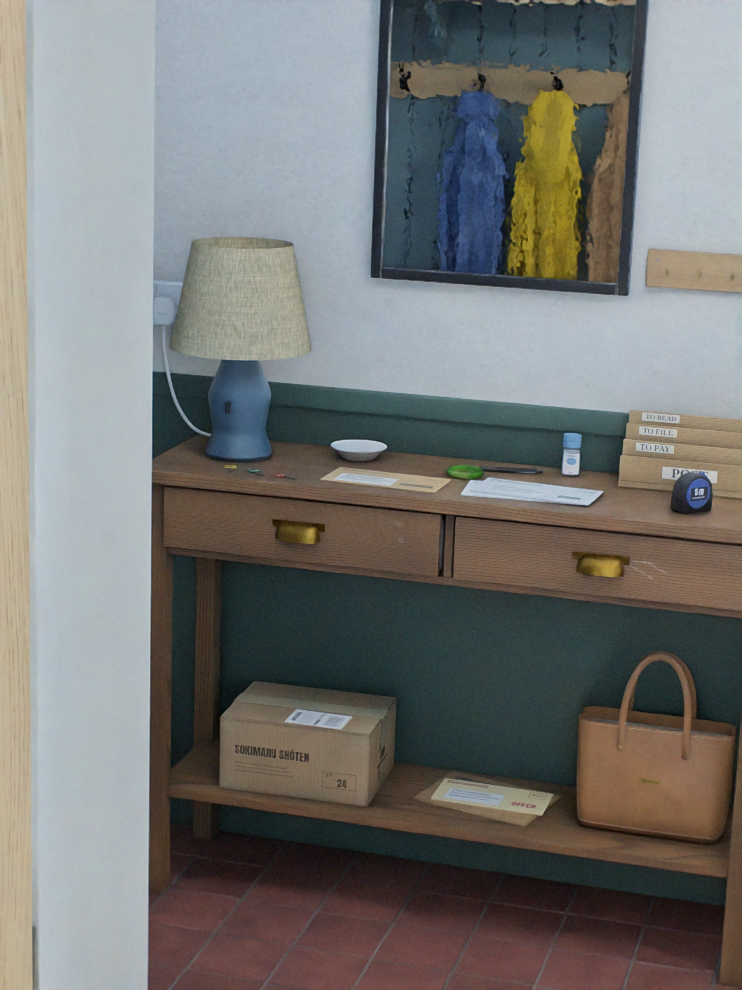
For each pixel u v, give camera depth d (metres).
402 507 3.527
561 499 3.513
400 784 3.887
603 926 3.802
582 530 3.458
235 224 3.876
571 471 3.708
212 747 4.045
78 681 1.417
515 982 3.574
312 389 3.901
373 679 4.013
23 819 1.300
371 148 3.767
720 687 3.816
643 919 3.838
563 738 3.928
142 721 1.549
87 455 1.393
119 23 1.372
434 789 3.857
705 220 3.625
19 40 1.183
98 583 1.435
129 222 1.425
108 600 1.457
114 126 1.381
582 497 3.533
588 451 3.783
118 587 1.473
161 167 3.892
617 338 3.719
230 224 3.879
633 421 3.697
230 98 3.822
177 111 3.857
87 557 1.411
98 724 1.462
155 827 3.838
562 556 3.479
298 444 3.906
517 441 3.817
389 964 3.620
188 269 3.674
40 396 1.308
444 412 3.837
